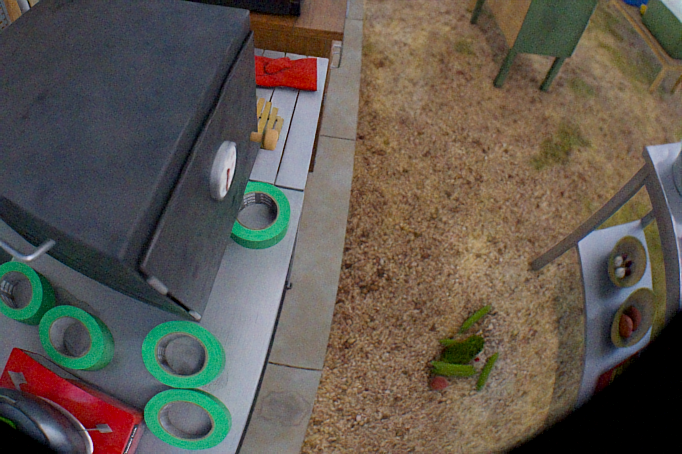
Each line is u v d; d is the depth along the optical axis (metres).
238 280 0.497
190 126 0.285
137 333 0.385
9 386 0.160
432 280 1.079
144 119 0.280
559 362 0.546
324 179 1.541
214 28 0.396
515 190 1.394
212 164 0.333
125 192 0.219
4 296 0.344
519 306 0.880
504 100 1.940
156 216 0.228
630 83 1.941
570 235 0.876
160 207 0.235
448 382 0.666
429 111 1.901
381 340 0.883
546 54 1.818
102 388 0.272
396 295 1.044
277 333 0.927
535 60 2.262
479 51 2.369
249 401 0.300
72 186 0.216
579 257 0.794
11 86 0.295
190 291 0.288
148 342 0.346
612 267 0.642
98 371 0.300
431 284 1.064
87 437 0.133
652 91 1.784
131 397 0.271
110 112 0.283
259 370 0.353
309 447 0.484
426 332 0.884
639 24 2.062
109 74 0.324
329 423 0.584
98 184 0.221
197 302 0.311
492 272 1.056
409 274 1.118
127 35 0.380
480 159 1.587
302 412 0.632
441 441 0.402
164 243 0.228
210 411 0.255
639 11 2.252
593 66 2.160
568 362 0.519
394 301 1.022
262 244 0.538
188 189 0.273
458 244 1.205
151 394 0.286
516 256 1.093
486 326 0.845
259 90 0.912
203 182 0.310
